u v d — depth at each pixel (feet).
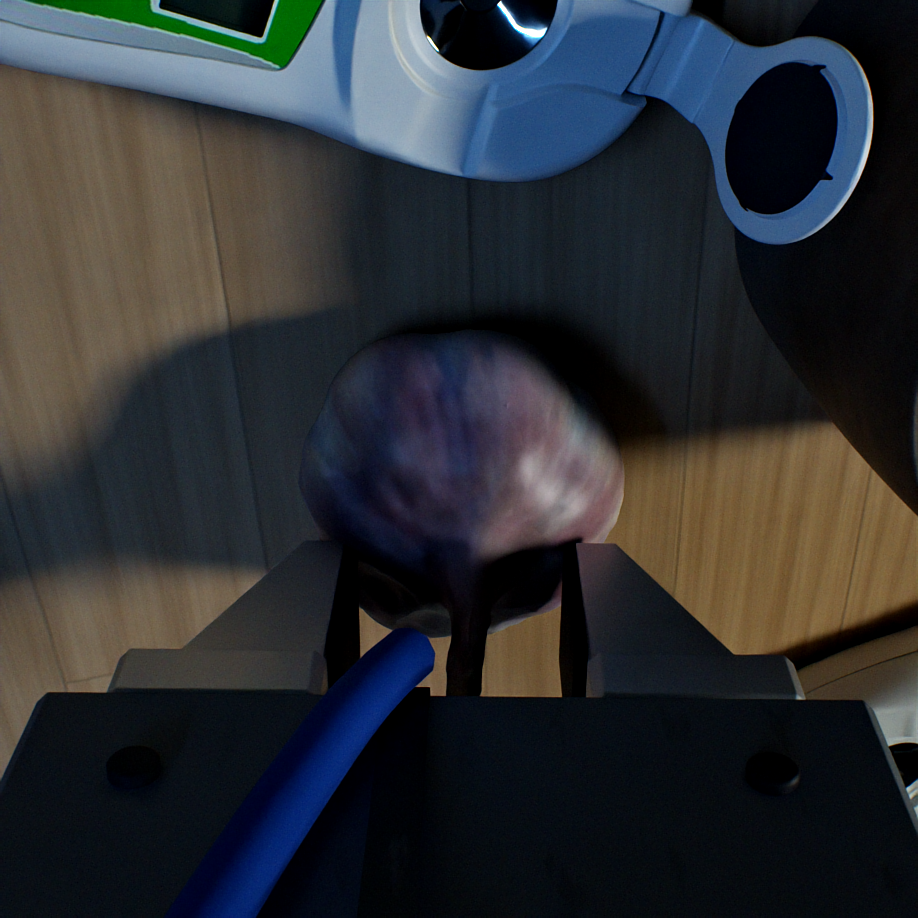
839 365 0.724
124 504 0.835
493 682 1.010
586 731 0.555
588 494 0.758
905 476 0.708
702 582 1.003
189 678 0.613
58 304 0.746
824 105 0.608
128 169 0.712
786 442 0.942
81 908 0.468
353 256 0.774
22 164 0.696
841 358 0.718
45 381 0.772
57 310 0.748
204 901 0.430
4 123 0.682
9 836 0.499
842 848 0.496
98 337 0.764
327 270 0.775
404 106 0.644
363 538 0.747
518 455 0.730
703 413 0.908
